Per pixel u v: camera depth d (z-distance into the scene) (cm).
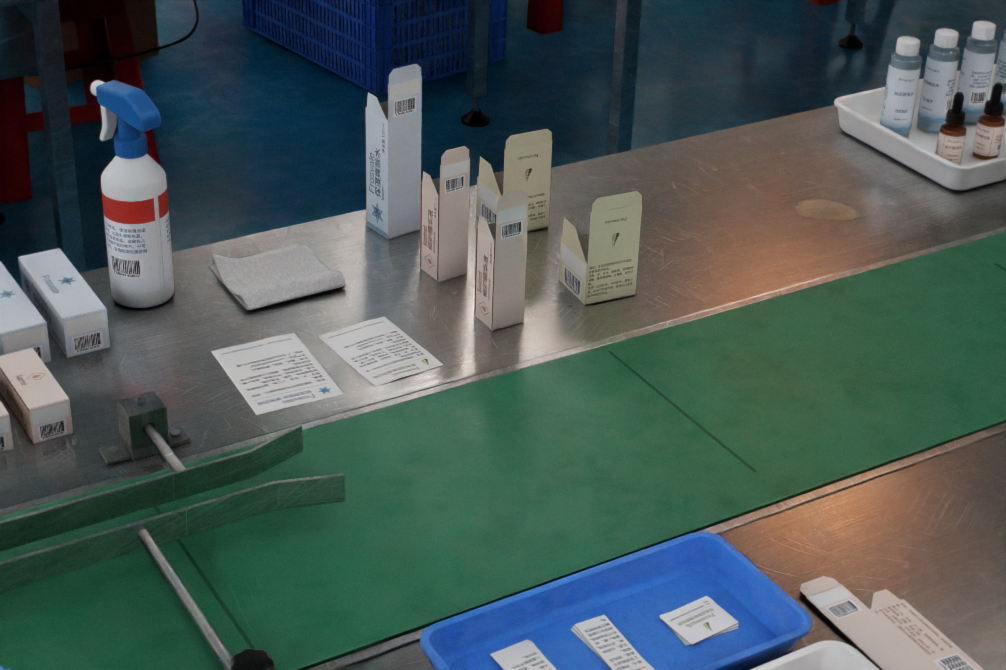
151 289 178.6
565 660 133.3
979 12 502.0
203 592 139.3
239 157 397.0
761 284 188.8
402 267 189.5
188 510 142.5
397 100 187.4
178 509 142.3
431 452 157.9
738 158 218.0
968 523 151.3
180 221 367.6
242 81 437.3
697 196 207.8
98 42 401.8
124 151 172.2
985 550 148.0
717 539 143.2
